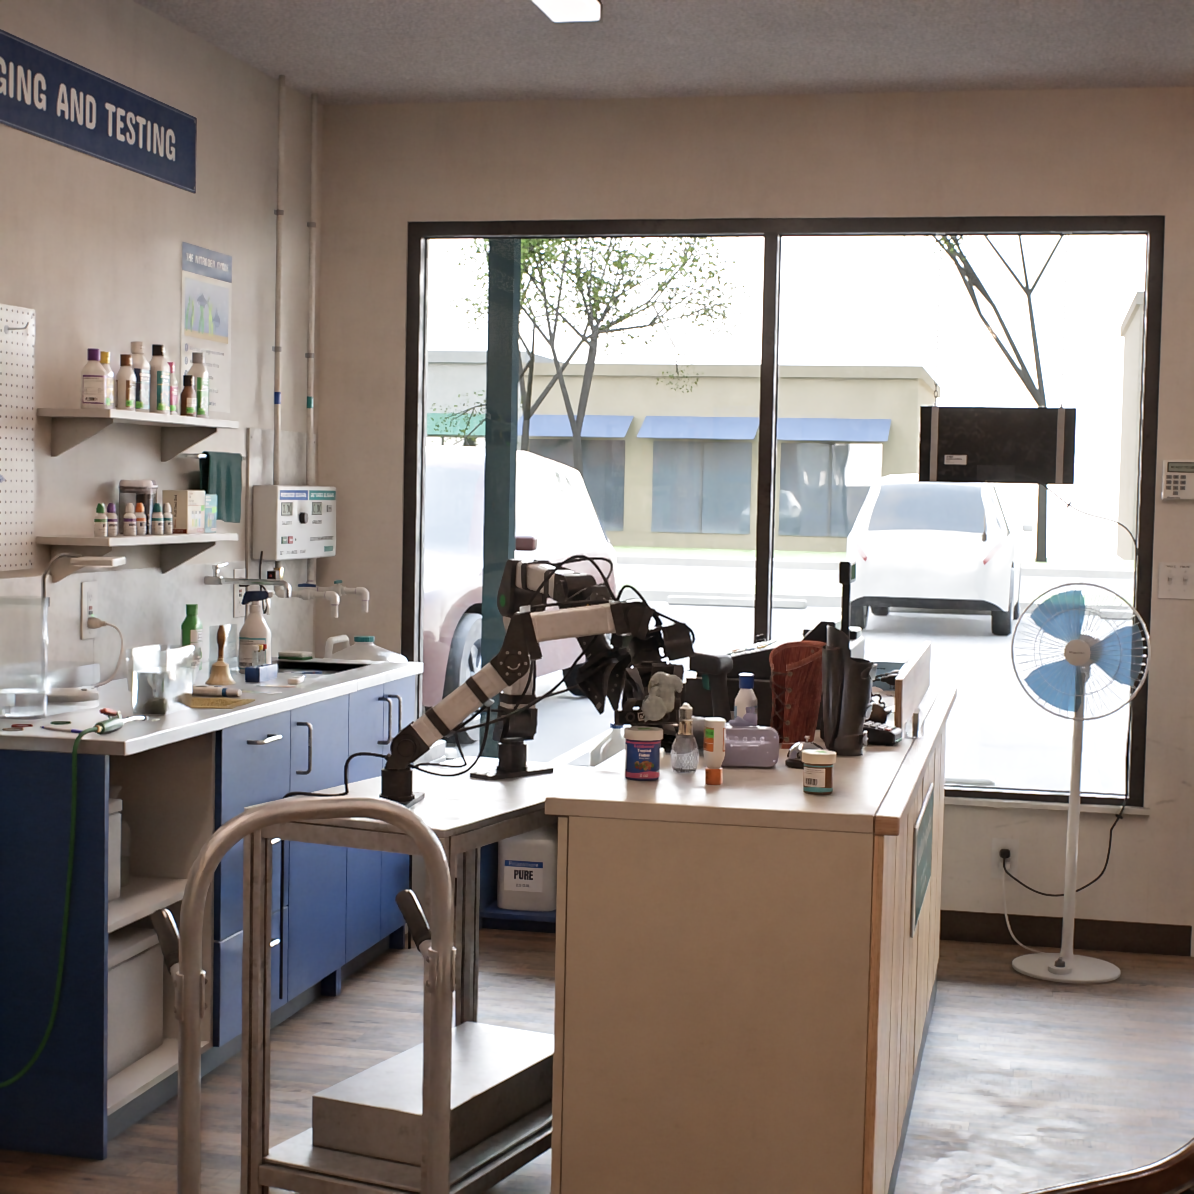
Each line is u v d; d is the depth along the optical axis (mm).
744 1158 3425
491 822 3690
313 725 5235
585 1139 3486
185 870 4673
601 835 3452
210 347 5889
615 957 3457
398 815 2848
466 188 6641
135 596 5441
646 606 3731
